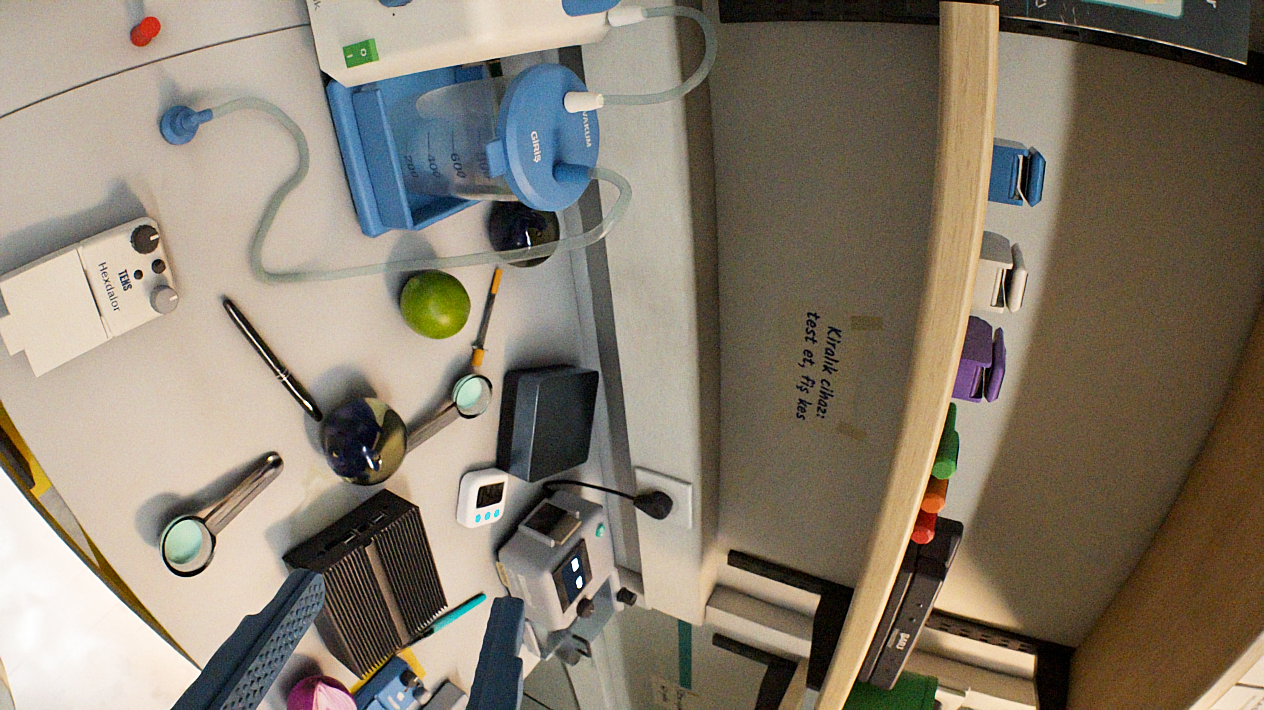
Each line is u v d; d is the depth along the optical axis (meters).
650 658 1.219
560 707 1.753
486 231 0.618
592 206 0.693
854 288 0.575
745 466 0.783
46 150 0.257
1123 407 0.448
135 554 0.352
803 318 0.625
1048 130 0.390
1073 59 0.347
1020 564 0.598
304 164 0.425
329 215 0.456
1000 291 0.340
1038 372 0.493
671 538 0.844
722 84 0.544
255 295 0.414
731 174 0.590
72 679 0.336
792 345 0.650
